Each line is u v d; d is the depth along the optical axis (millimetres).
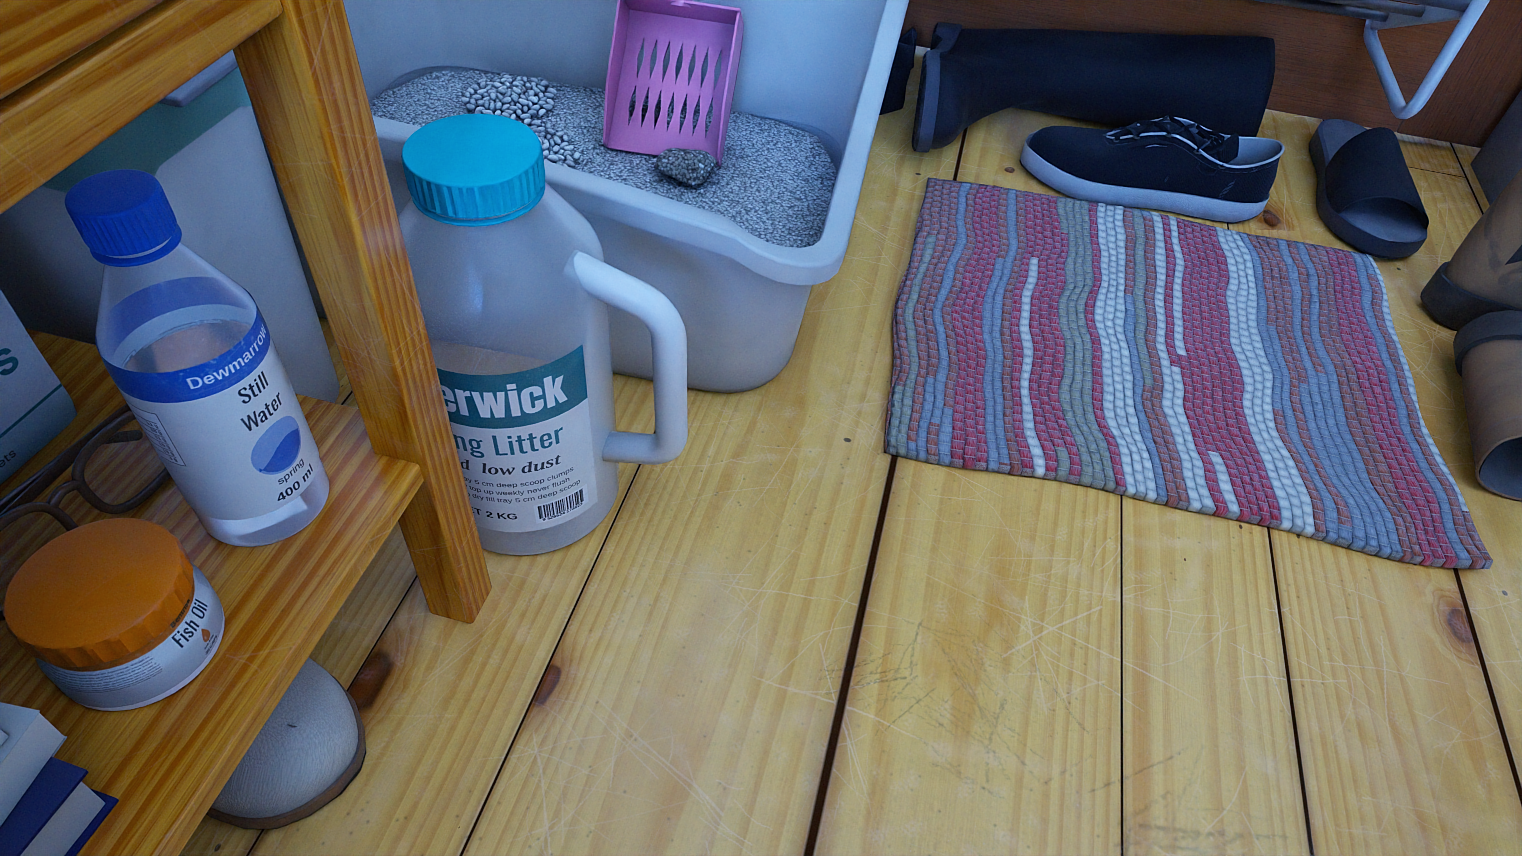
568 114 1004
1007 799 586
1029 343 865
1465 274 899
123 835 383
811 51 980
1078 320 891
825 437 778
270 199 628
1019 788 592
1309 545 737
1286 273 961
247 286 626
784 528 714
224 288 432
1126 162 1004
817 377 825
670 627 651
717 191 933
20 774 358
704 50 955
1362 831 588
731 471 747
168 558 408
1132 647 665
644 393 798
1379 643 681
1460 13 866
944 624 667
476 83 1039
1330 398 841
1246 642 674
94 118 274
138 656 400
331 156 382
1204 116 1073
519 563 677
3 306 466
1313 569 721
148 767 401
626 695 615
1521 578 729
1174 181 1005
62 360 554
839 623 662
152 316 430
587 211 636
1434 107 1130
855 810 576
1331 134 1122
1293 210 1053
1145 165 1001
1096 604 687
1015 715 624
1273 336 895
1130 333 884
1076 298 913
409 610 646
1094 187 1019
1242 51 1052
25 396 491
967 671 644
